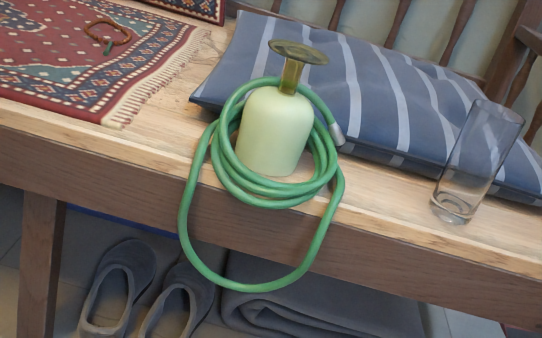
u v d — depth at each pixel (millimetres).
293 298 966
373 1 1248
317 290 1018
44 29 826
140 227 1150
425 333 1136
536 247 677
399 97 799
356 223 633
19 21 826
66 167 625
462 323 1202
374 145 715
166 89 774
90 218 1148
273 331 989
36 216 699
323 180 617
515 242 672
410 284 668
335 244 648
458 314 1227
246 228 646
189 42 959
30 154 620
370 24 1273
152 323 913
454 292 669
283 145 616
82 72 720
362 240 643
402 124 745
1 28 781
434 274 659
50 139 612
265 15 1225
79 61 752
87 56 779
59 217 716
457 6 1240
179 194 631
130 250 1008
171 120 692
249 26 1000
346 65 874
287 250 657
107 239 1106
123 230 1146
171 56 869
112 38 877
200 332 962
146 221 651
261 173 634
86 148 612
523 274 651
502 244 658
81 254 1045
